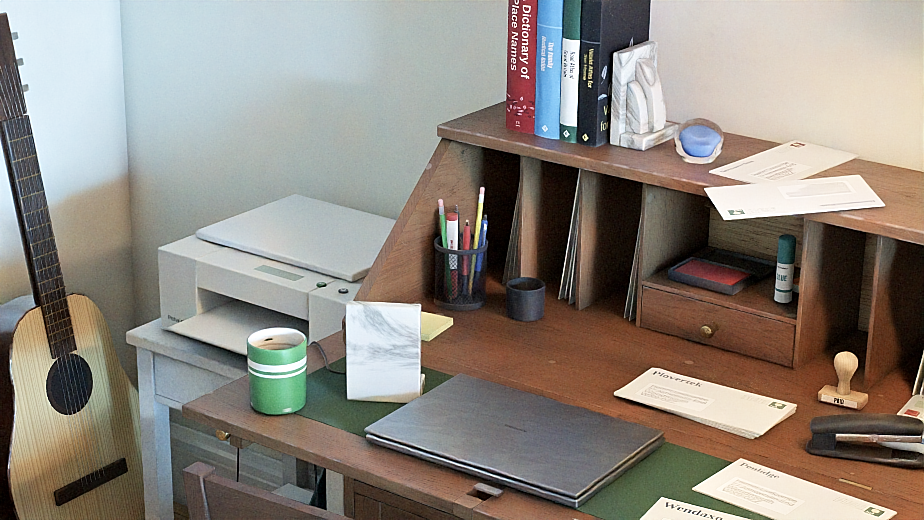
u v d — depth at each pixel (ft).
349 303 8.275
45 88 11.577
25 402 10.588
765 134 9.398
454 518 9.115
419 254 9.501
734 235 9.560
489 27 10.238
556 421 8.071
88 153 11.985
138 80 12.012
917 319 8.915
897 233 8.137
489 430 7.982
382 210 11.068
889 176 8.784
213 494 7.009
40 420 10.677
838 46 9.029
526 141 9.250
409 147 10.812
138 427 11.283
